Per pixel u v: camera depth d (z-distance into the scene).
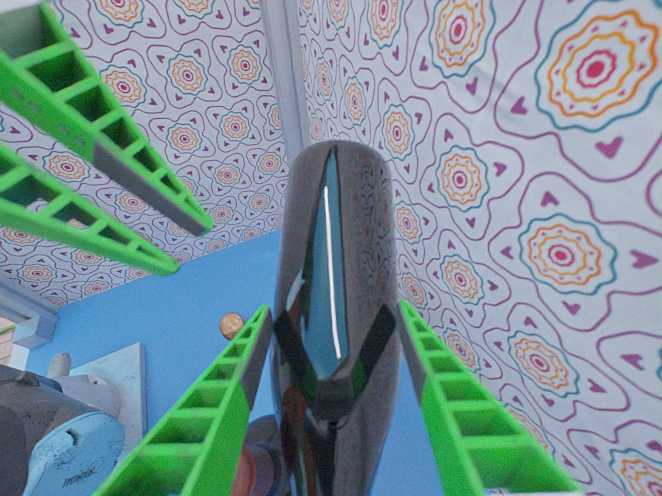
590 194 0.125
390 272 0.152
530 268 0.168
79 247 0.092
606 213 0.122
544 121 0.132
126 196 0.432
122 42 0.309
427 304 0.304
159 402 0.407
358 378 0.122
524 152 0.146
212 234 0.564
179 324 0.489
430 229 0.248
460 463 0.070
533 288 0.172
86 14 0.282
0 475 0.177
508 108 0.145
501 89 0.145
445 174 0.206
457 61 0.162
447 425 0.079
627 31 0.096
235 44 0.359
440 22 0.163
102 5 0.283
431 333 0.115
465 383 0.094
